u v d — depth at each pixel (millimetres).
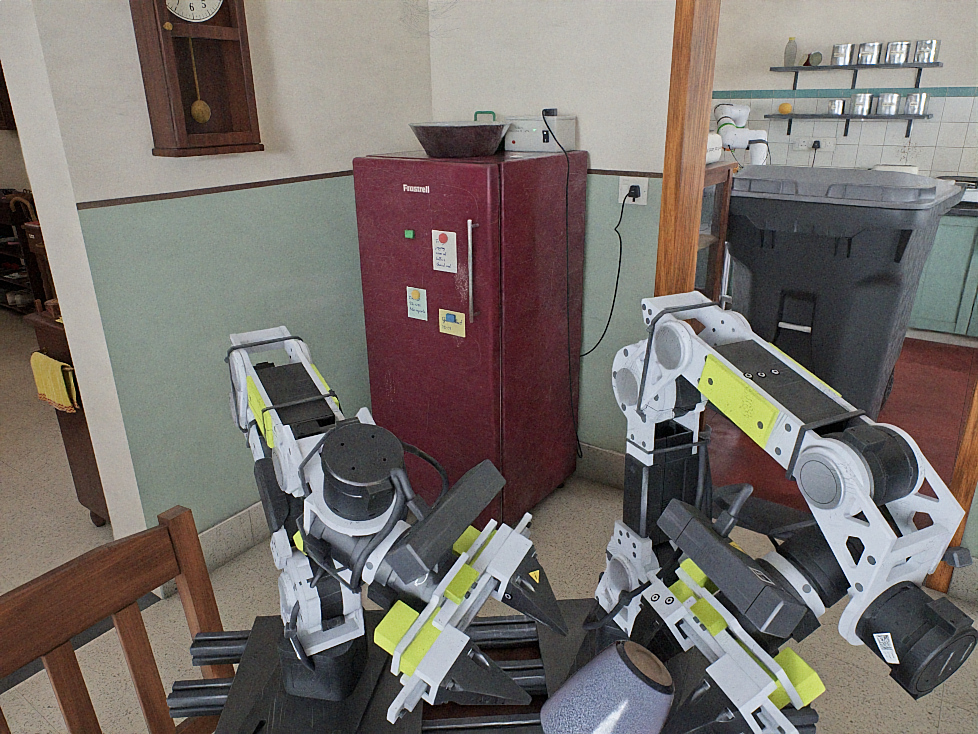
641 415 699
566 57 2348
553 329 2372
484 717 788
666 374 649
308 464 572
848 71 4629
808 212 2745
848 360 2902
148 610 2115
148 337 1959
